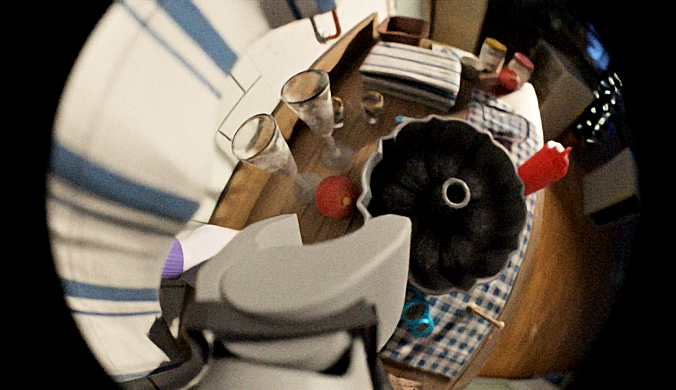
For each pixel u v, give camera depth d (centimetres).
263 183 38.1
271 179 39.2
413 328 22.8
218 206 29.3
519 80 30.8
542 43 47.8
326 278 5.9
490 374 60.9
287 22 5.5
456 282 21.1
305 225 34.6
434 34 125.8
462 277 21.0
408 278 19.6
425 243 28.6
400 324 25.6
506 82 31.5
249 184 34.3
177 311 22.8
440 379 19.5
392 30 46.9
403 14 67.4
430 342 23.2
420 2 81.6
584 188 75.3
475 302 23.7
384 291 7.6
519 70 31.6
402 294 10.1
